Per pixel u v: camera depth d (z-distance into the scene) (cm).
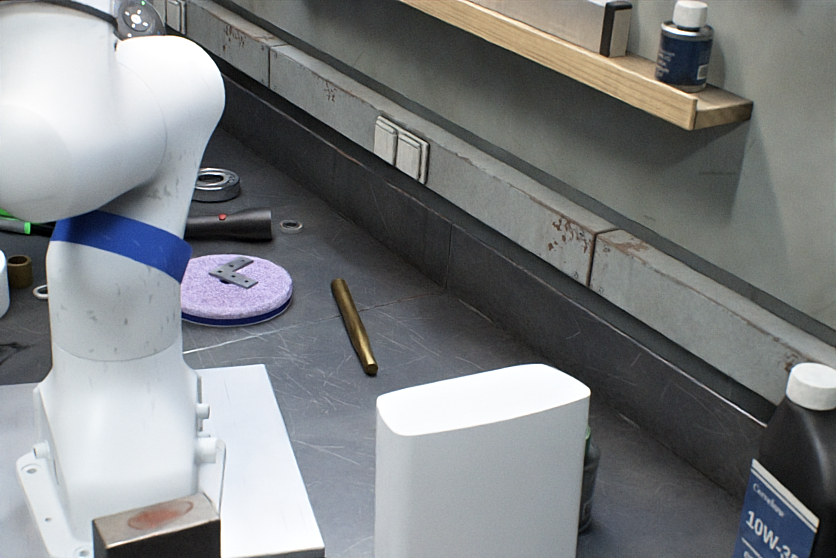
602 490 121.8
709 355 122.1
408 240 162.6
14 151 92.3
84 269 104.7
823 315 111.5
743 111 112.9
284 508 114.0
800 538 98.2
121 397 108.4
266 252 163.9
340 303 149.8
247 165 190.2
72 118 93.6
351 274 159.8
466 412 97.5
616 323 138.9
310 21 176.8
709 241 121.2
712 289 122.5
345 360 140.6
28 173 92.6
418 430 94.7
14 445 120.0
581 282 136.1
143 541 95.5
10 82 94.3
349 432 127.9
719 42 115.1
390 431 95.0
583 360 137.5
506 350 144.9
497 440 97.1
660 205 125.8
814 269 111.3
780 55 109.7
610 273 131.8
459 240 152.9
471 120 149.6
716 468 123.5
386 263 163.2
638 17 123.1
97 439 106.7
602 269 132.7
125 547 95.0
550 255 139.6
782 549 100.5
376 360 141.1
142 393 109.0
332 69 177.3
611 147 130.1
